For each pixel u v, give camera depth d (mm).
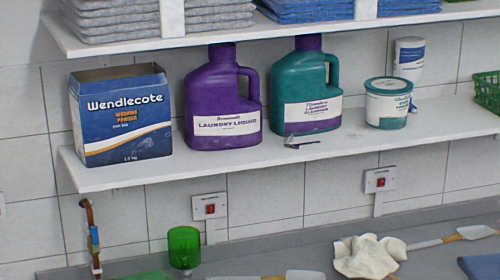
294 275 2331
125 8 1721
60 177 2163
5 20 1936
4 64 1985
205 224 2352
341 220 2509
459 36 2329
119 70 2014
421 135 2165
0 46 1961
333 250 2460
